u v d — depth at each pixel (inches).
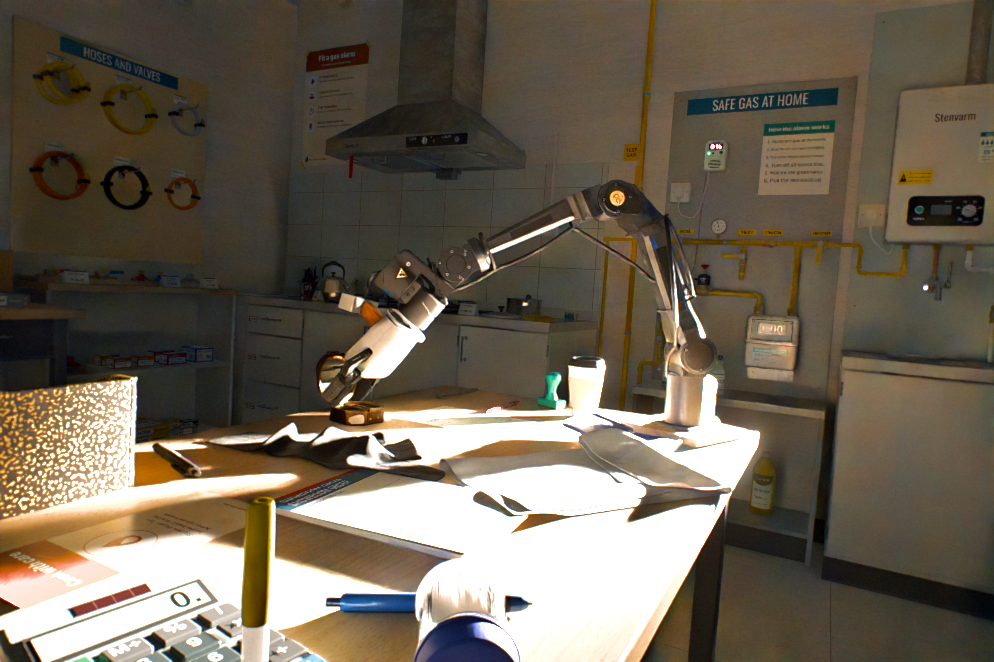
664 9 112.35
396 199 140.85
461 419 40.85
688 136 110.21
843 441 85.16
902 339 96.10
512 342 102.67
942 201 88.67
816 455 91.81
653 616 17.58
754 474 101.11
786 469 104.95
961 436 79.00
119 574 17.54
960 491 79.20
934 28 93.18
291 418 38.14
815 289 101.50
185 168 130.54
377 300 124.49
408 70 124.50
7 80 102.36
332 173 149.48
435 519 22.30
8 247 104.52
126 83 115.42
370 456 29.73
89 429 22.85
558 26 121.92
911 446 81.52
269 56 147.74
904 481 81.98
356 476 26.67
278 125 151.84
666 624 73.54
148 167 123.58
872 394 83.42
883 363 82.16
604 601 17.82
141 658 12.73
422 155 119.33
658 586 18.97
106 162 116.46
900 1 95.73
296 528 21.55
